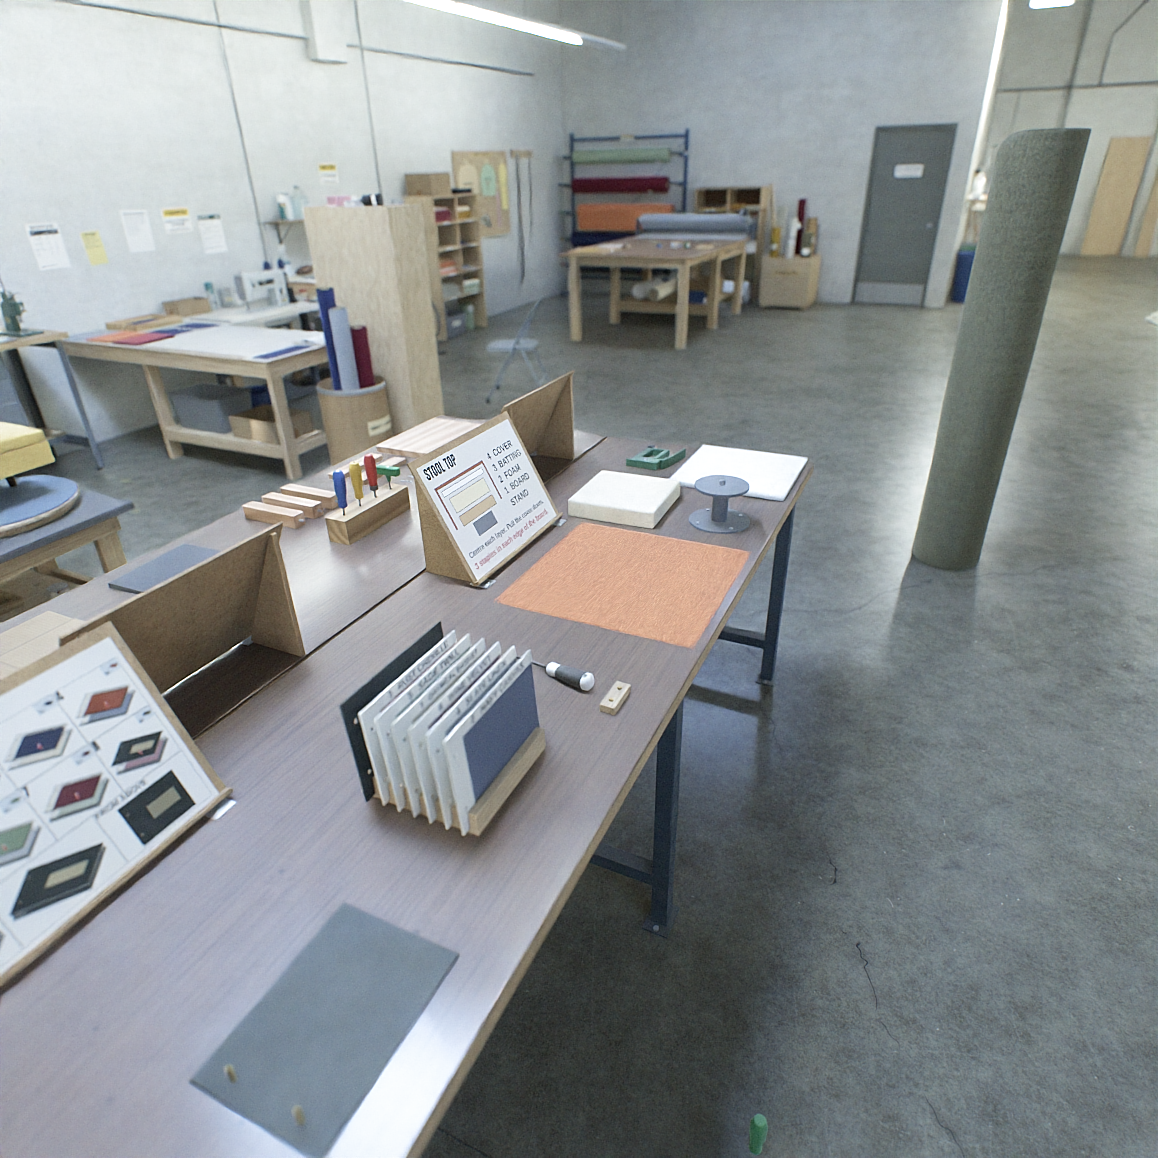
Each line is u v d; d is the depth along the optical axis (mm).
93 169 5305
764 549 2003
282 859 1129
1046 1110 1589
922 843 2210
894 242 9741
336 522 2044
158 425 6048
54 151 5064
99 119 5277
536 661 1562
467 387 6854
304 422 5005
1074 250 14427
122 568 1974
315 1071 859
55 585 3236
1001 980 1840
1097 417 5662
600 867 2162
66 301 5312
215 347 4892
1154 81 12944
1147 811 2297
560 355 7900
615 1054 1709
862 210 9711
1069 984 1827
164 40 5574
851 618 3291
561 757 1308
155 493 4766
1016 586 3498
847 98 9258
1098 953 1896
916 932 1959
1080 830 2239
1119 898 2033
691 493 2326
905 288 9915
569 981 1864
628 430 5653
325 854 1135
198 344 4990
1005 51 13596
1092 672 2911
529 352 8059
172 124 5747
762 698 2819
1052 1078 1643
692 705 2793
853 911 2017
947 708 2744
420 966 968
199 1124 817
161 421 5212
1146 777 2420
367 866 1114
